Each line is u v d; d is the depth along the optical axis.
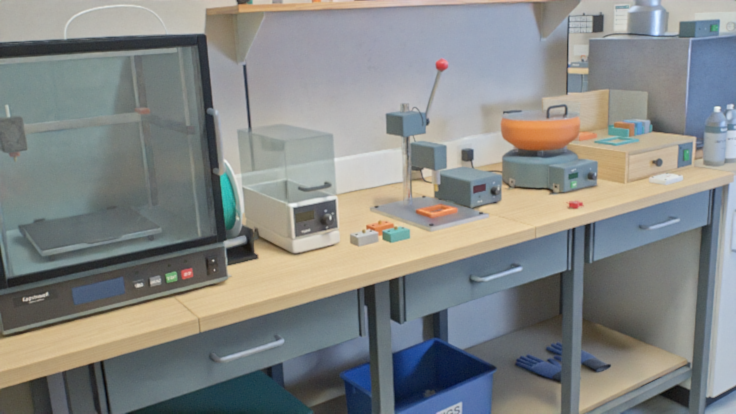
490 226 1.869
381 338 1.680
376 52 2.317
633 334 2.792
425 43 2.418
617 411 2.327
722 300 2.470
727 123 2.434
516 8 2.614
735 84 2.761
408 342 2.618
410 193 2.061
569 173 2.140
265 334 1.499
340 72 2.257
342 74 2.262
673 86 2.477
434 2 2.137
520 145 2.226
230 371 1.469
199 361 1.426
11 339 1.315
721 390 2.578
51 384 1.938
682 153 2.387
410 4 2.091
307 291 1.501
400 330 2.587
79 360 1.264
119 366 1.338
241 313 1.425
